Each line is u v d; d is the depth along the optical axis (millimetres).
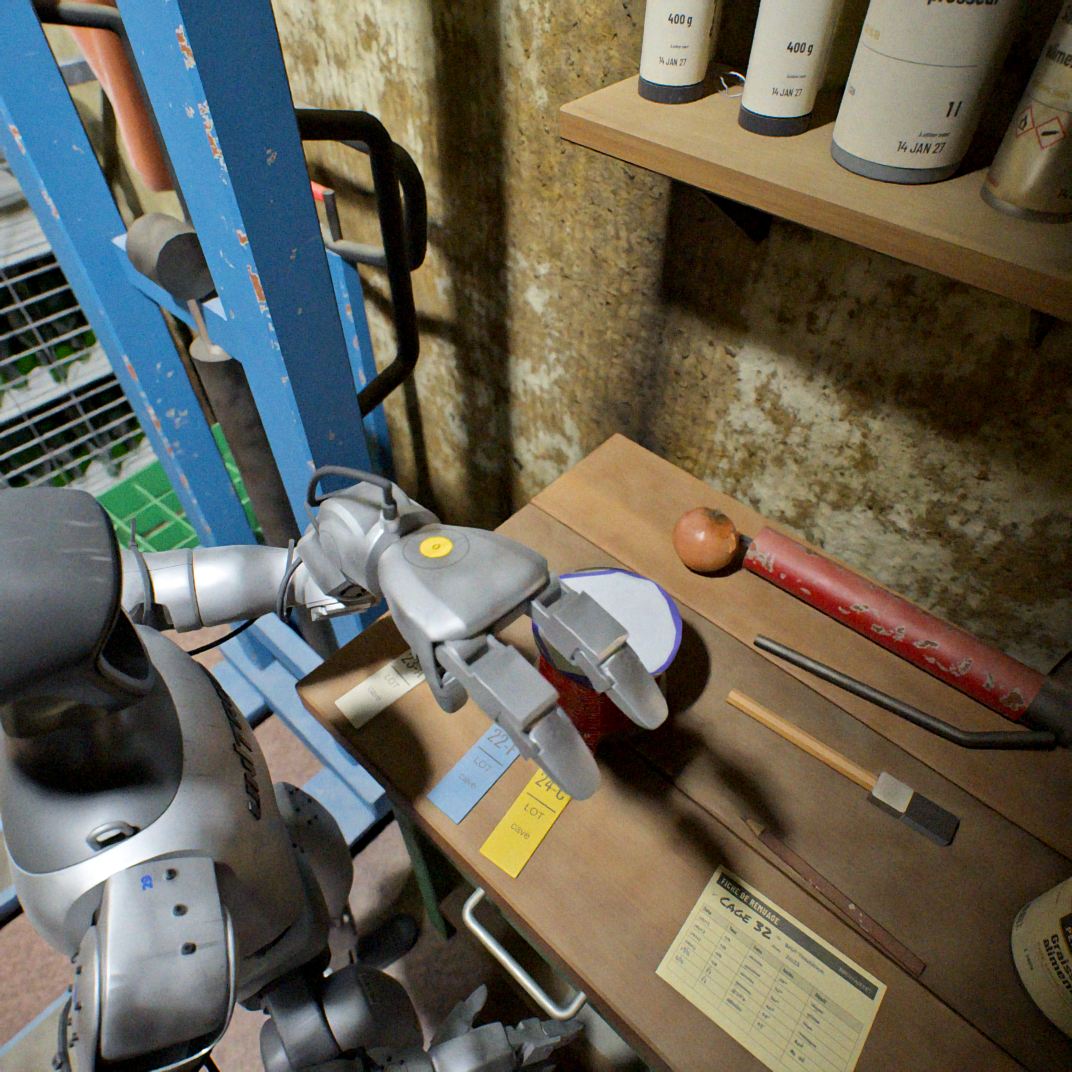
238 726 563
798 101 546
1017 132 461
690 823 677
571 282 959
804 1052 563
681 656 795
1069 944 535
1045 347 628
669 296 865
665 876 646
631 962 603
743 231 693
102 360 1866
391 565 414
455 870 1295
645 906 630
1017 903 636
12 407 1684
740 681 776
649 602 715
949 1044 569
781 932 617
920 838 671
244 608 606
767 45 528
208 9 528
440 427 1409
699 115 591
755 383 853
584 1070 1290
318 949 752
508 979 1187
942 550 807
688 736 734
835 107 605
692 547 825
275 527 1208
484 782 698
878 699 746
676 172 564
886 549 859
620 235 863
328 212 1014
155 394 1182
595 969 599
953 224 472
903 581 867
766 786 701
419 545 422
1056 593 747
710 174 546
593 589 724
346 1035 732
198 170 616
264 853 524
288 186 639
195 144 595
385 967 1387
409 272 838
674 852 660
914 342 702
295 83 1127
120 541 1890
